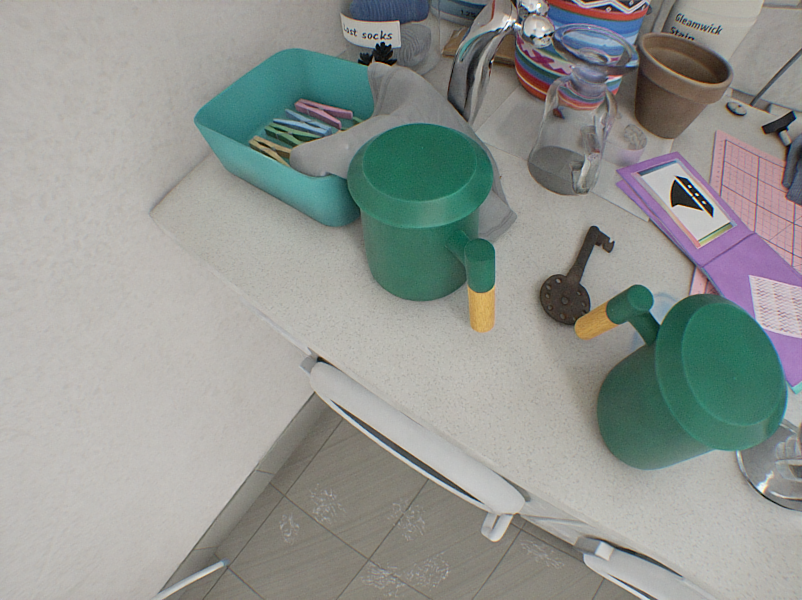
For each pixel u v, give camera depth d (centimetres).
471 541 99.2
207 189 40.8
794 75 42.9
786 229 34.9
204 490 79.5
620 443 24.0
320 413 117.4
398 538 100.6
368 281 34.4
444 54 50.6
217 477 82.3
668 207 35.8
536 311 32.3
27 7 22.7
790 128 43.6
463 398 29.3
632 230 35.7
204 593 91.6
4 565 42.2
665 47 38.4
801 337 27.3
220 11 34.1
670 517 23.6
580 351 30.5
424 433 51.5
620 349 30.3
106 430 47.1
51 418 38.2
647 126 41.7
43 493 41.3
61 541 47.4
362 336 32.0
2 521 38.9
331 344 31.8
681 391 17.4
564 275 33.8
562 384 29.3
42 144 26.5
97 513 51.2
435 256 27.3
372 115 40.7
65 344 36.6
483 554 97.1
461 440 27.9
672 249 34.6
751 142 42.3
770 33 41.5
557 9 32.3
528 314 32.2
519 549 97.0
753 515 23.0
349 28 42.7
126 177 35.5
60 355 36.5
